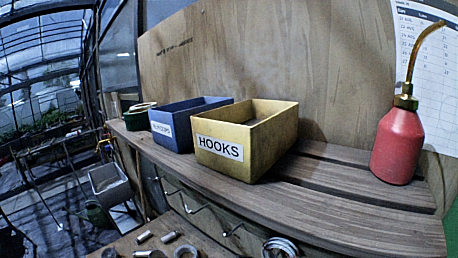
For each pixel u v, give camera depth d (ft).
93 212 4.961
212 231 2.327
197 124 0.761
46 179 7.623
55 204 5.611
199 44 1.446
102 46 5.565
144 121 1.462
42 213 4.603
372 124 0.754
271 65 1.083
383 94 0.670
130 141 1.232
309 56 0.902
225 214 1.800
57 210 5.254
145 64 2.233
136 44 2.468
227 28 1.210
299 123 1.071
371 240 0.295
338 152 0.827
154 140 1.144
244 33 1.133
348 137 0.873
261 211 0.512
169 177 2.506
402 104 0.439
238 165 0.665
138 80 2.696
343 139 0.897
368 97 0.737
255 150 0.616
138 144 1.142
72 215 5.296
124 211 5.314
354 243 0.311
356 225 0.368
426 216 0.247
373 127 0.753
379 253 0.250
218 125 0.675
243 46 1.174
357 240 0.317
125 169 5.146
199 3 1.302
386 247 0.248
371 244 0.283
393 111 0.492
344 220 0.402
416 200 0.338
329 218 0.428
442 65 0.342
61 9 4.179
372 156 0.599
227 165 0.707
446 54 0.296
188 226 2.730
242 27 1.127
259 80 1.176
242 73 1.250
